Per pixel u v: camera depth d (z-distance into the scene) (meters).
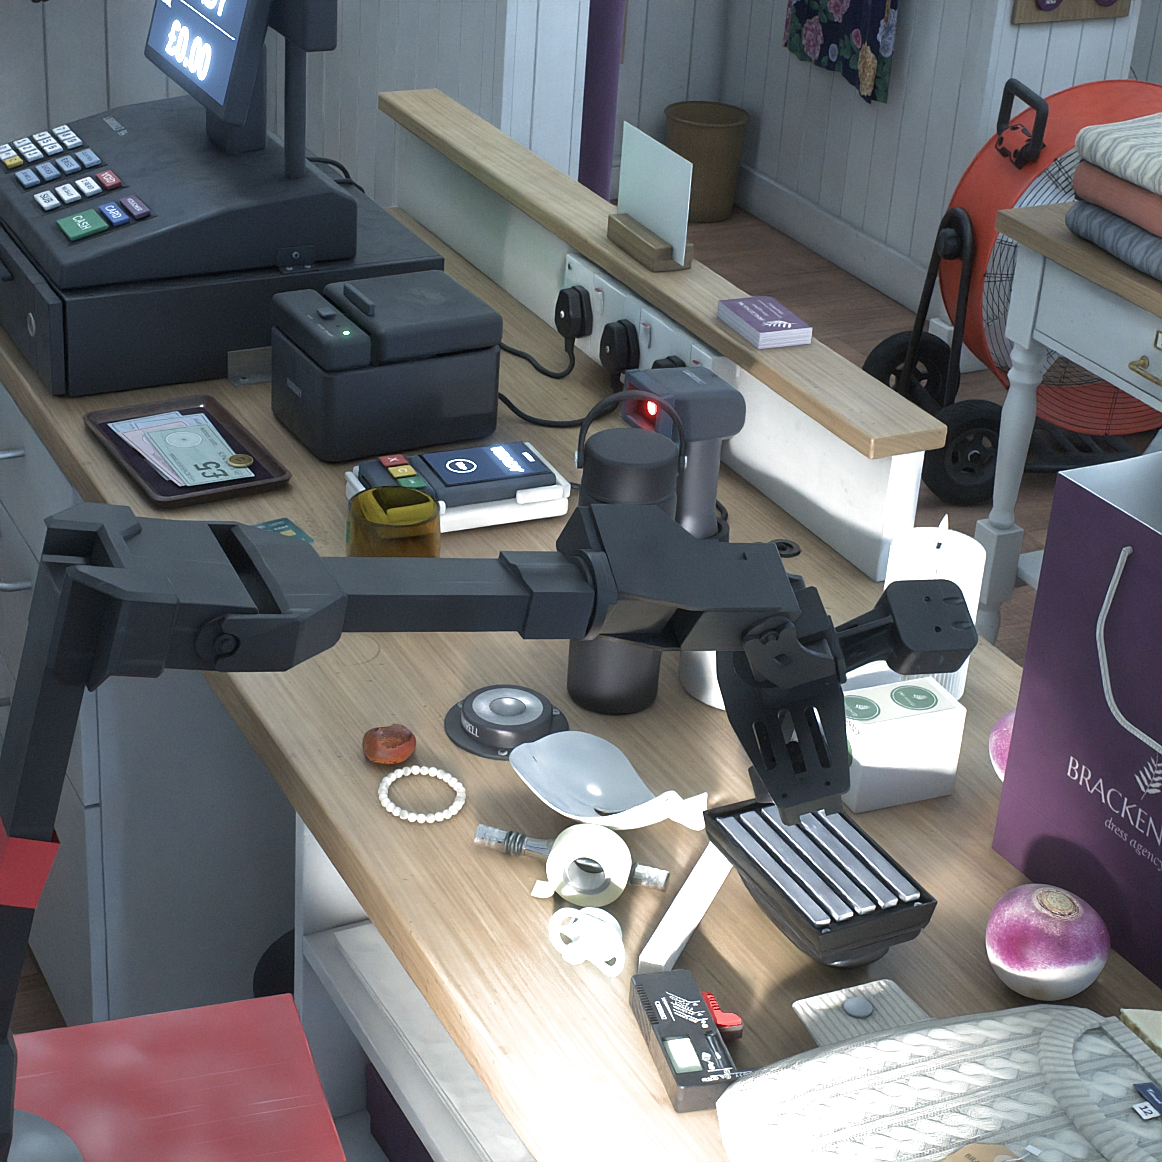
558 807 1.526
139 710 2.318
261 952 2.532
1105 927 1.438
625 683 1.720
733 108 5.706
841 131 5.369
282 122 5.118
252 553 1.051
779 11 5.530
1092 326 3.291
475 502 1.999
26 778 1.015
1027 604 3.921
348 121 4.756
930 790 1.652
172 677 2.320
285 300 2.133
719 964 1.462
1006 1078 1.299
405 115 2.661
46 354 2.192
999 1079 1.298
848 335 5.036
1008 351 4.359
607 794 1.624
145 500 2.016
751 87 5.698
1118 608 1.443
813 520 2.038
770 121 5.643
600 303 2.269
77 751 2.328
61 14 4.941
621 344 2.208
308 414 2.108
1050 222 3.359
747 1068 1.371
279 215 2.248
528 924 1.487
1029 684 1.535
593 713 1.735
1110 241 3.202
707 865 1.531
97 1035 1.361
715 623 1.134
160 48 2.394
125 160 2.365
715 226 5.661
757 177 5.710
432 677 1.768
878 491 1.936
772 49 5.584
